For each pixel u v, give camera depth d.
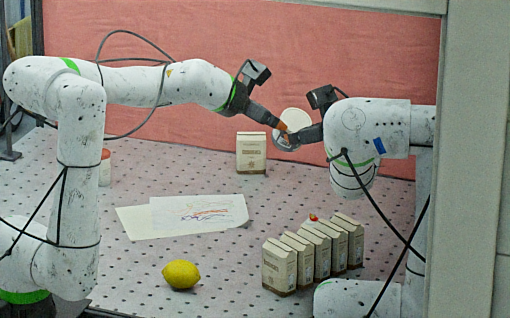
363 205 3.848
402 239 2.716
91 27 4.312
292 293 3.376
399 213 3.792
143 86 3.282
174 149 4.272
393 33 3.874
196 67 3.244
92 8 4.287
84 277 3.019
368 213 3.798
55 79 2.980
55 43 4.389
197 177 4.066
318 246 3.388
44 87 2.973
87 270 3.019
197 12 4.123
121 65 4.301
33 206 3.914
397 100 2.750
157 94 3.317
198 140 4.275
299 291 3.397
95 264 3.037
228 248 3.628
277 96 4.099
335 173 3.062
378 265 3.511
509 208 1.374
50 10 4.356
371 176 3.079
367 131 2.719
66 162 2.961
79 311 3.269
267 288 3.405
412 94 3.909
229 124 4.211
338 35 3.946
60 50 4.391
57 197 3.000
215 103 3.297
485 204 1.370
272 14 4.013
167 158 4.207
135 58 3.254
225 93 3.292
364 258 3.549
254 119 3.374
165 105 3.339
